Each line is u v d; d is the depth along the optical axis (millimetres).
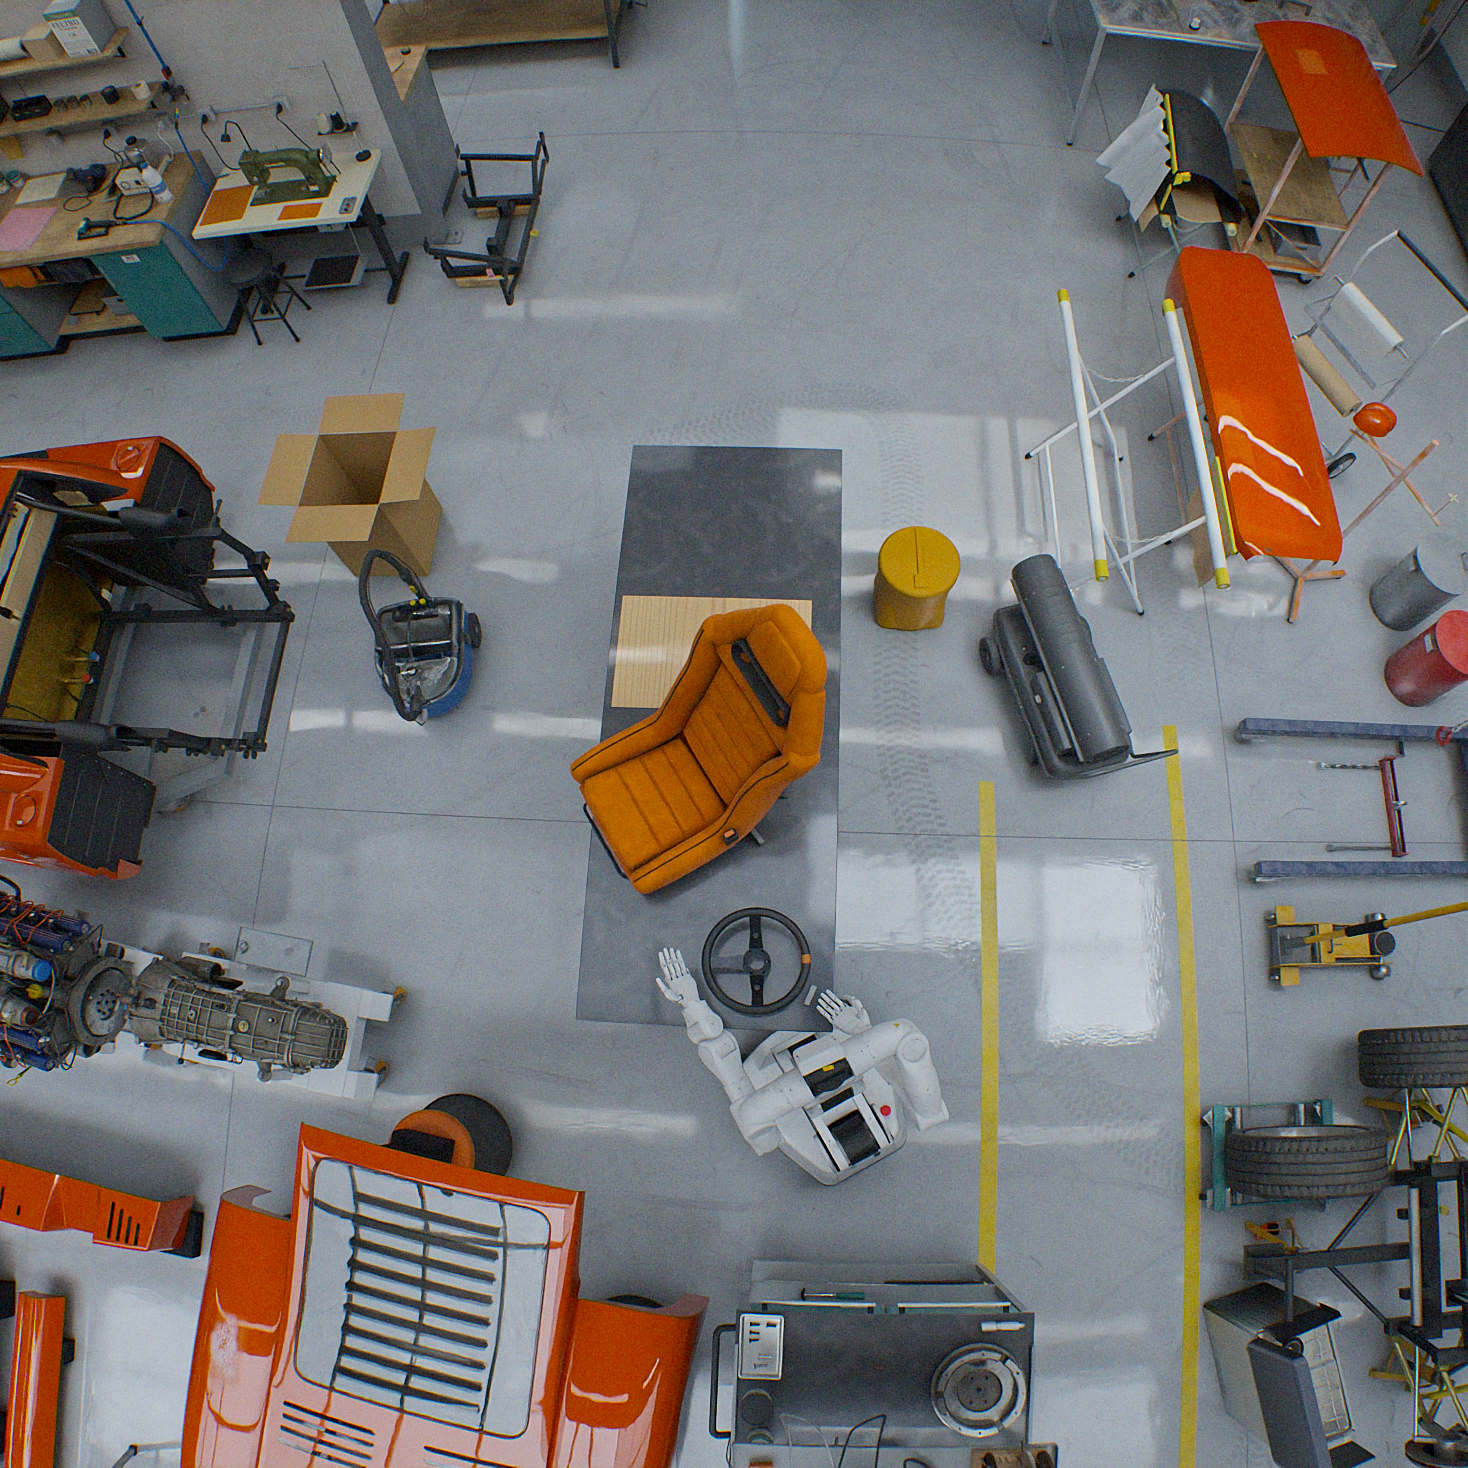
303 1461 2759
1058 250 5136
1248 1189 3135
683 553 3632
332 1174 3615
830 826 3280
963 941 3898
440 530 4579
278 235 4939
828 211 5249
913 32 5887
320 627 4423
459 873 4026
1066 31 5910
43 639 3598
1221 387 3776
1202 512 3844
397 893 4001
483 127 5615
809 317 4970
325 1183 3602
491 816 4106
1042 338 4910
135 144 4183
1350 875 3772
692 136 5508
